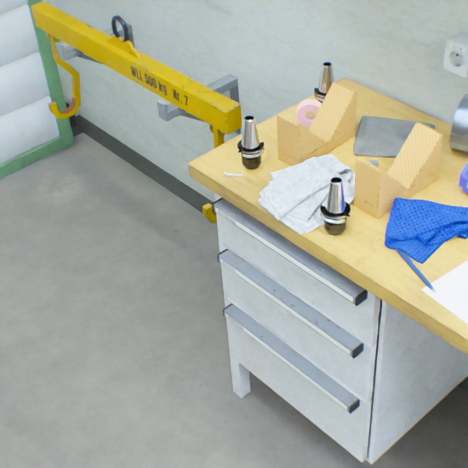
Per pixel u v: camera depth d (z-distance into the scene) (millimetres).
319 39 2183
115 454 2334
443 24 1842
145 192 3311
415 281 1540
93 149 3582
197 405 2453
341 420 1994
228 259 1984
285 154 1849
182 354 2616
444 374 2094
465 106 1780
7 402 2505
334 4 2077
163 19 2726
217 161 1890
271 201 1722
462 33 1809
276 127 1988
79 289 2883
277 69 2385
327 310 1797
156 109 3063
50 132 3488
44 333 2725
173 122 3011
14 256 3046
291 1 2196
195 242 3047
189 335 2679
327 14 2114
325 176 1709
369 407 1884
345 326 1772
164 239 3071
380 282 1543
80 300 2839
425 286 1528
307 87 2319
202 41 2612
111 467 2300
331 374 1921
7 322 2776
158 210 3213
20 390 2539
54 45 2931
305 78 2307
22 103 3322
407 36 1941
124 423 2417
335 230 1641
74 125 3541
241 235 1931
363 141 1910
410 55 1963
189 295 2826
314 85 2291
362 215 1703
